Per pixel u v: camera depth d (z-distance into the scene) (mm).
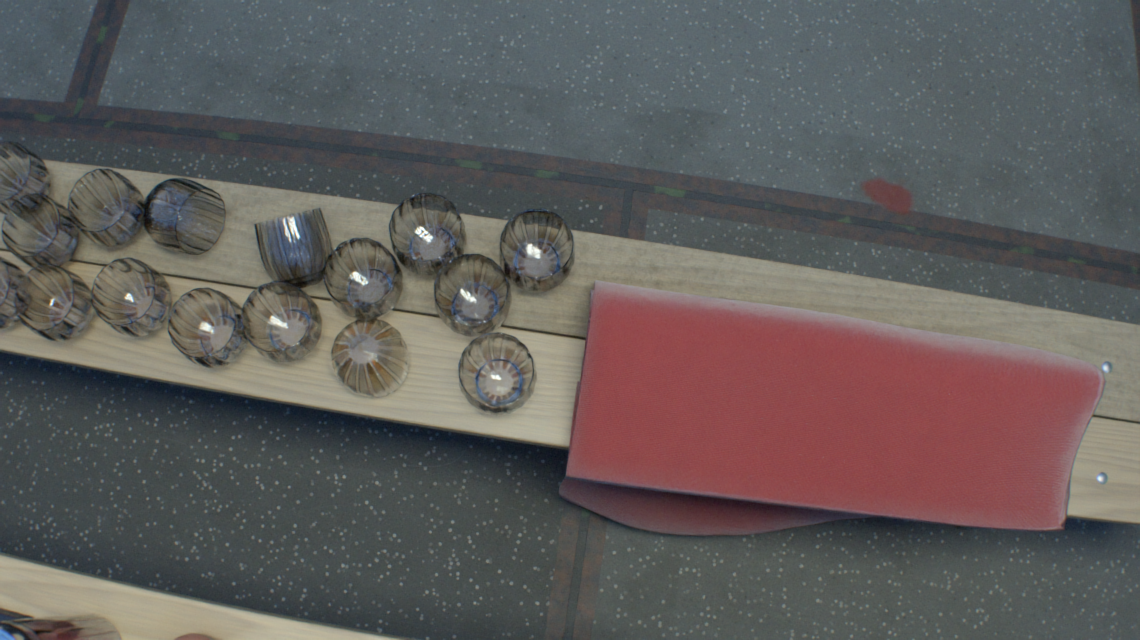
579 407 1051
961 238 1657
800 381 1049
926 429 1042
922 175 1682
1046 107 1715
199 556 1537
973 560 1534
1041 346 1134
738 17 1749
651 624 1516
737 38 1739
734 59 1730
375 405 1118
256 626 775
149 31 1747
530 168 1682
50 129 1704
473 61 1727
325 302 1145
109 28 1750
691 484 1073
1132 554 1532
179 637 735
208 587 1526
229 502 1557
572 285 1149
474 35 1739
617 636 1512
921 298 1147
